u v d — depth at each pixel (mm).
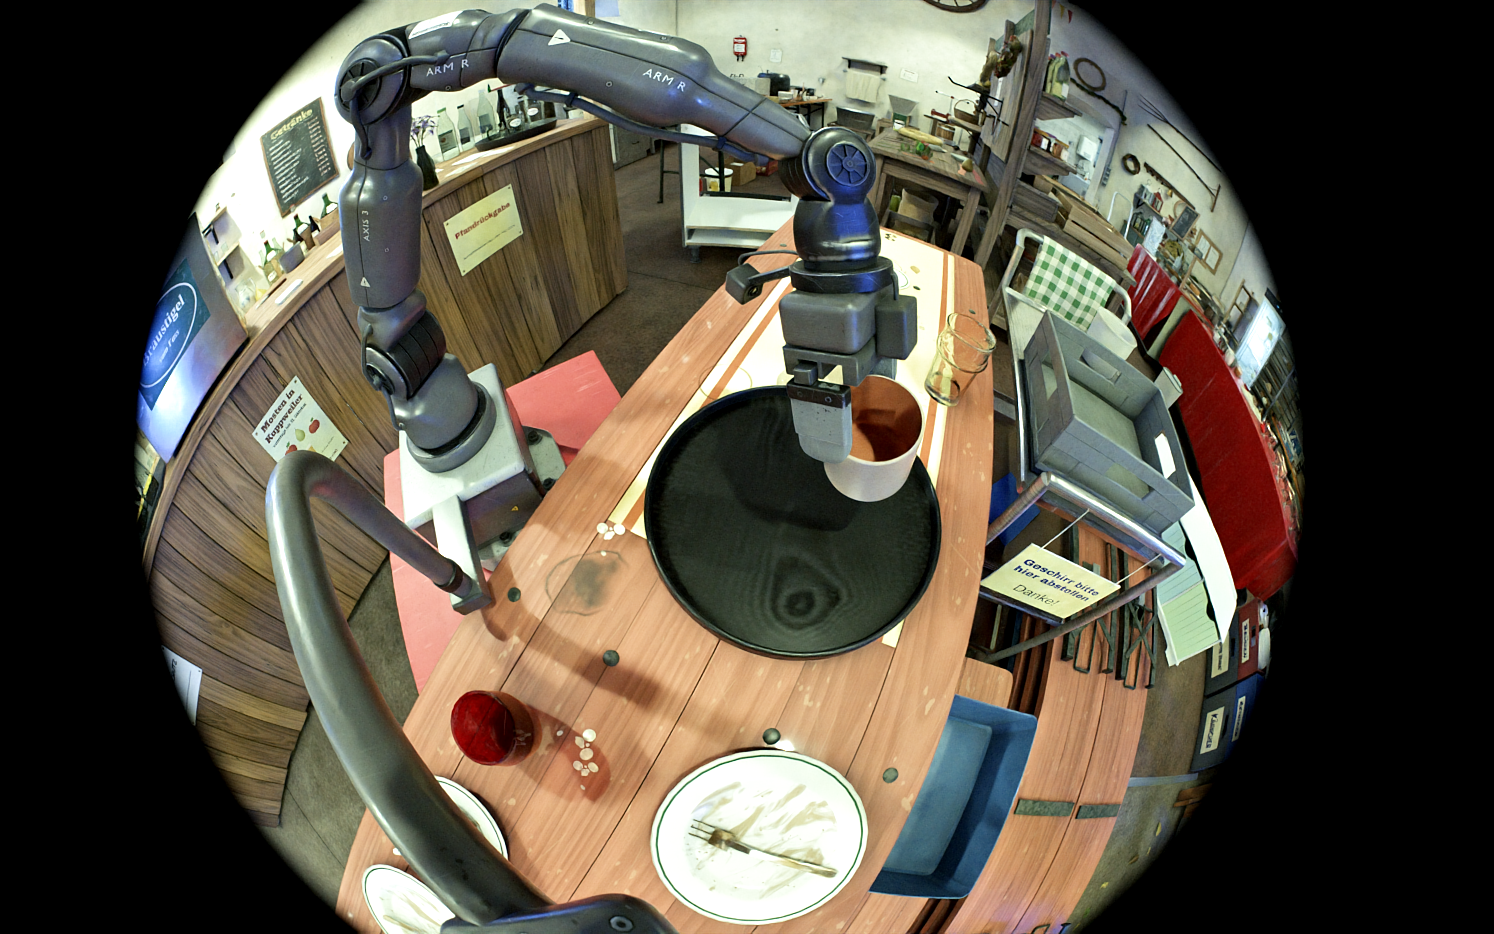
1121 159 1954
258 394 525
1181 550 849
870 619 376
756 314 644
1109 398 567
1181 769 476
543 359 1651
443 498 399
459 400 401
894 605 382
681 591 393
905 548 417
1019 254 709
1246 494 743
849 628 371
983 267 1561
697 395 542
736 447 488
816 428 272
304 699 738
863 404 347
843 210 202
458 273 1058
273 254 1097
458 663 342
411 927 113
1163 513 374
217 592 414
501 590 392
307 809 494
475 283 1145
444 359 384
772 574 404
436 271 973
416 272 261
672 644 370
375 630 1015
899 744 308
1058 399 454
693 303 1935
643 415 523
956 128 3137
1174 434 401
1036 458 487
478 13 85
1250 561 604
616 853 249
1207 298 1867
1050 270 716
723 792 283
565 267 1521
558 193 1270
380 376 308
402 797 52
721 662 361
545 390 729
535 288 1422
